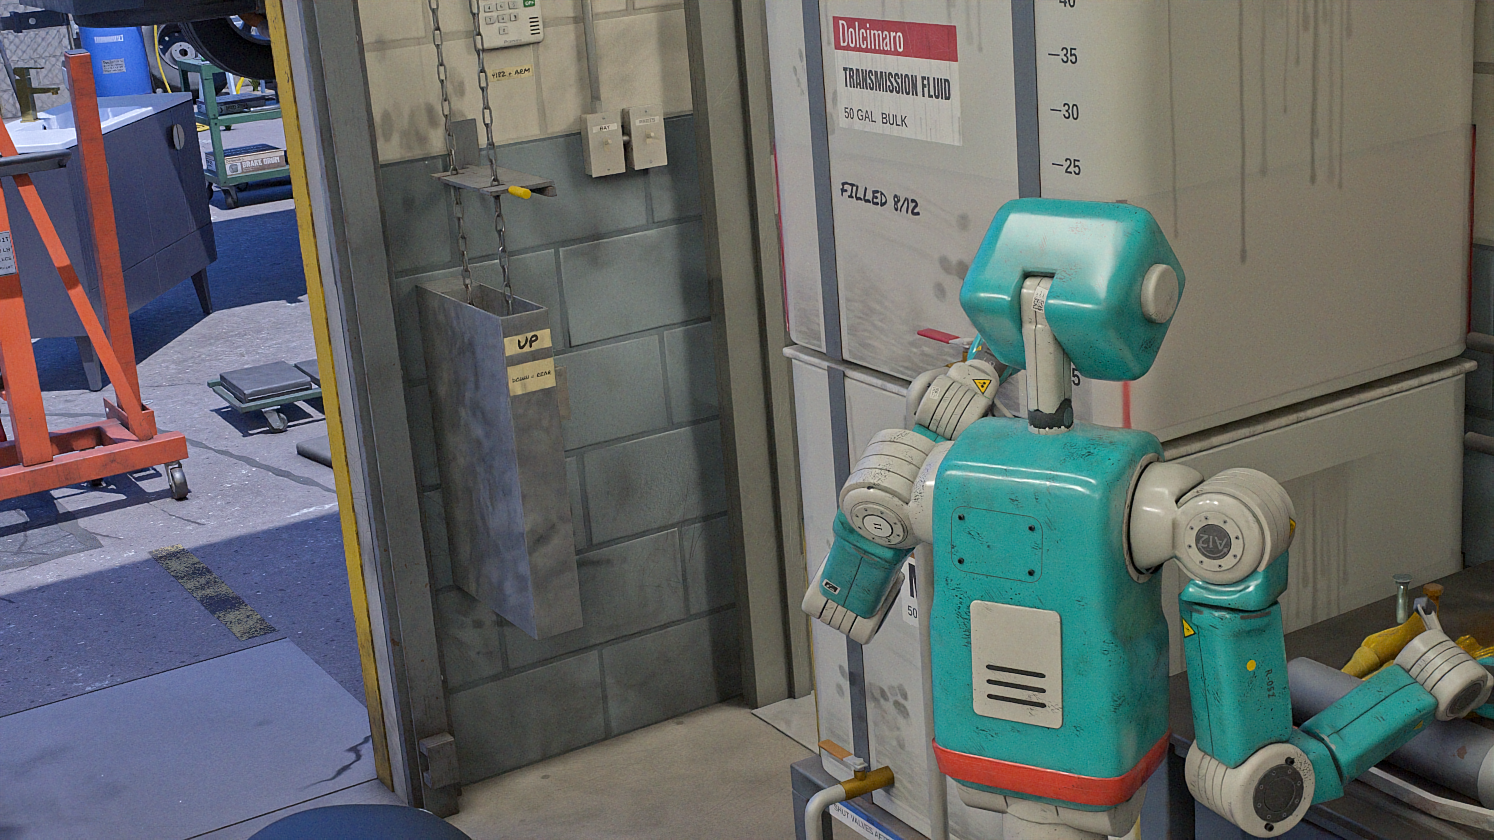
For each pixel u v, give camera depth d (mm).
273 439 6358
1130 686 1647
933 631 1708
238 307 8218
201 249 7963
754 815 3746
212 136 10289
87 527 5667
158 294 7535
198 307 8276
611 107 3812
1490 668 1815
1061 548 1620
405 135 3611
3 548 5551
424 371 3723
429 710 3768
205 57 9113
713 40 3803
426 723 3770
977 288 1664
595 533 3984
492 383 3460
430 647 3742
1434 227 2259
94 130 5735
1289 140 2116
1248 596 1599
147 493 5924
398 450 3627
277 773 4075
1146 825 2041
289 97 3584
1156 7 1986
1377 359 2256
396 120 3597
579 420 3913
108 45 13717
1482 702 1792
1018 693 1670
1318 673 1908
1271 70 2082
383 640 3809
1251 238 2117
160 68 13782
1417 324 2278
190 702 4448
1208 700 1657
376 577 3764
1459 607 2179
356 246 3507
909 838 2603
